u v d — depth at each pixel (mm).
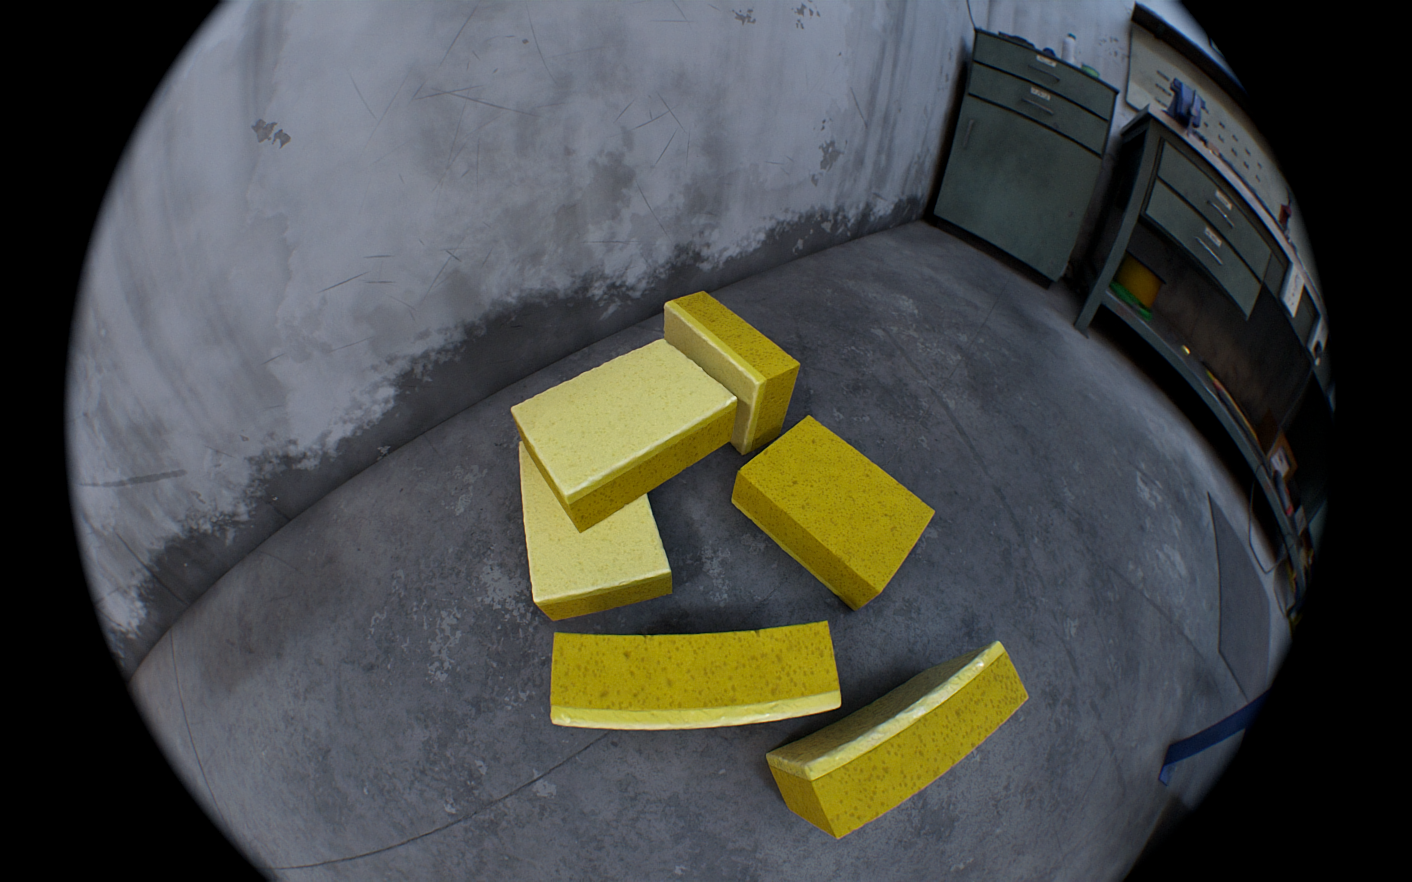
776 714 203
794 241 888
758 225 763
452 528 403
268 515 320
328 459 384
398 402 440
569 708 198
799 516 375
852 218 1018
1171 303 842
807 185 789
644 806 228
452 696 273
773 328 713
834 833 140
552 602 310
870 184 976
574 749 261
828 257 977
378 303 353
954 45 795
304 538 347
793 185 757
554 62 317
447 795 196
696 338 483
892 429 555
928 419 574
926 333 756
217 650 170
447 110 278
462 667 297
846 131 755
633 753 265
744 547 420
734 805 232
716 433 405
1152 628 272
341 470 407
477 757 235
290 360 288
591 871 170
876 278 918
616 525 359
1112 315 1169
